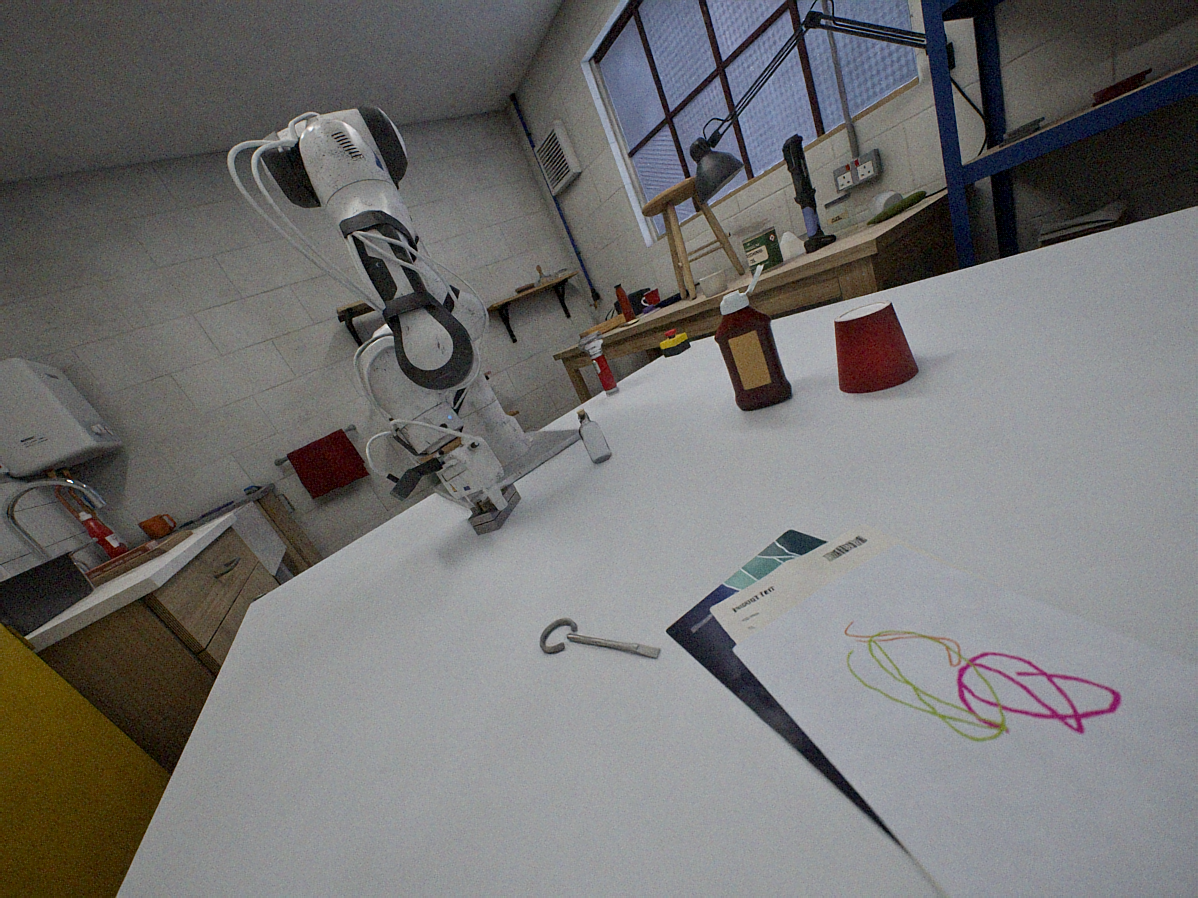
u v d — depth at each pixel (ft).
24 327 5.828
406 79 7.132
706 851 0.636
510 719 1.021
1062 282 1.967
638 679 0.966
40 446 5.237
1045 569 0.802
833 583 0.963
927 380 1.665
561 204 9.597
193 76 5.433
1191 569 0.704
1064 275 2.031
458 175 8.865
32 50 4.422
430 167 8.563
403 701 1.255
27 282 5.831
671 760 0.775
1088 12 3.578
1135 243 2.017
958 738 0.624
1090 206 4.064
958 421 1.337
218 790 1.252
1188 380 1.085
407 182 8.341
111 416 6.285
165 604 2.577
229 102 6.030
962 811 0.557
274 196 7.230
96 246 6.157
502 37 7.209
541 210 9.914
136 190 6.356
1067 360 1.387
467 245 9.009
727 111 6.306
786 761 0.697
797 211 5.984
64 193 5.984
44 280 5.909
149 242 6.443
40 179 5.867
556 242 10.152
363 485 8.087
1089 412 1.130
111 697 2.433
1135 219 3.914
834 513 1.193
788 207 6.045
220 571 3.531
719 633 0.984
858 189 5.332
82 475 6.151
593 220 9.090
